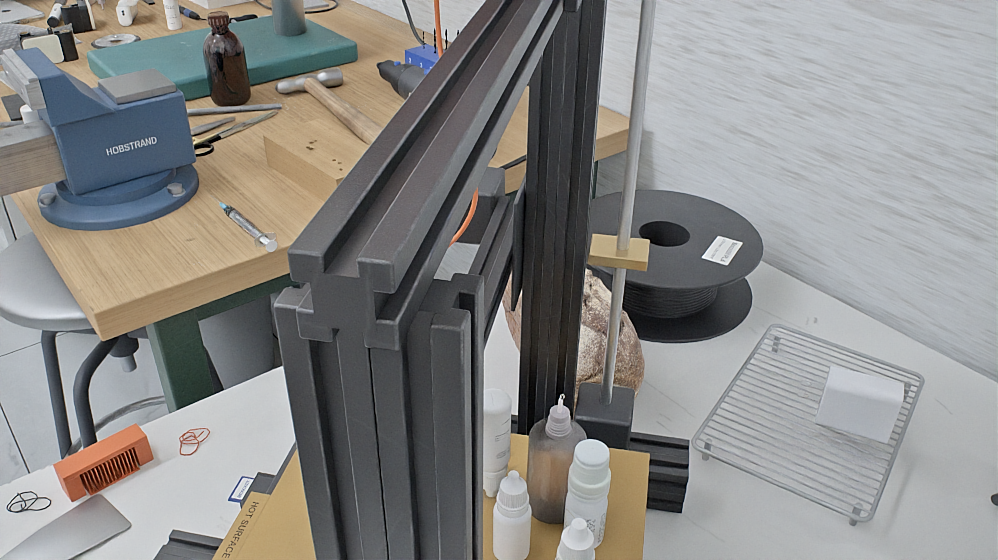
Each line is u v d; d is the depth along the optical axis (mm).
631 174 508
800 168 878
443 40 1278
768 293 886
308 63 1140
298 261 148
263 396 739
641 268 530
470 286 174
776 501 644
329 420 189
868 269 853
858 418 658
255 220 802
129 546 600
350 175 172
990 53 690
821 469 673
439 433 178
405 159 188
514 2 300
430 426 183
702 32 918
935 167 761
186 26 1330
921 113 754
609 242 545
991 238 741
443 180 174
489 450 495
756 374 773
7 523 614
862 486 657
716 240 847
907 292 826
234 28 1222
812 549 605
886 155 796
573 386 593
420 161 178
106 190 796
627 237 533
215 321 1729
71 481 624
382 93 1087
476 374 185
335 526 203
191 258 743
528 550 488
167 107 803
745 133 919
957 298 786
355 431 183
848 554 602
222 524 618
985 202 735
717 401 741
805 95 843
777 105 874
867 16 764
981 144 721
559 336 576
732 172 951
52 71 722
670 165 1024
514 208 502
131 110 782
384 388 174
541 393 602
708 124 955
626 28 1004
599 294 712
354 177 171
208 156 921
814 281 912
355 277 147
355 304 151
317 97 1043
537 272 552
